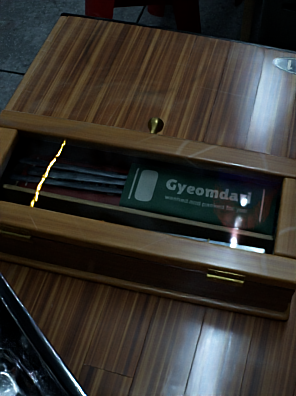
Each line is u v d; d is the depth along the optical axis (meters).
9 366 0.420
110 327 0.439
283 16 1.546
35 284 0.462
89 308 0.449
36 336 0.281
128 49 0.625
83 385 0.413
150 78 0.597
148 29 0.645
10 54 1.722
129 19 1.804
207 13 1.815
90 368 0.420
